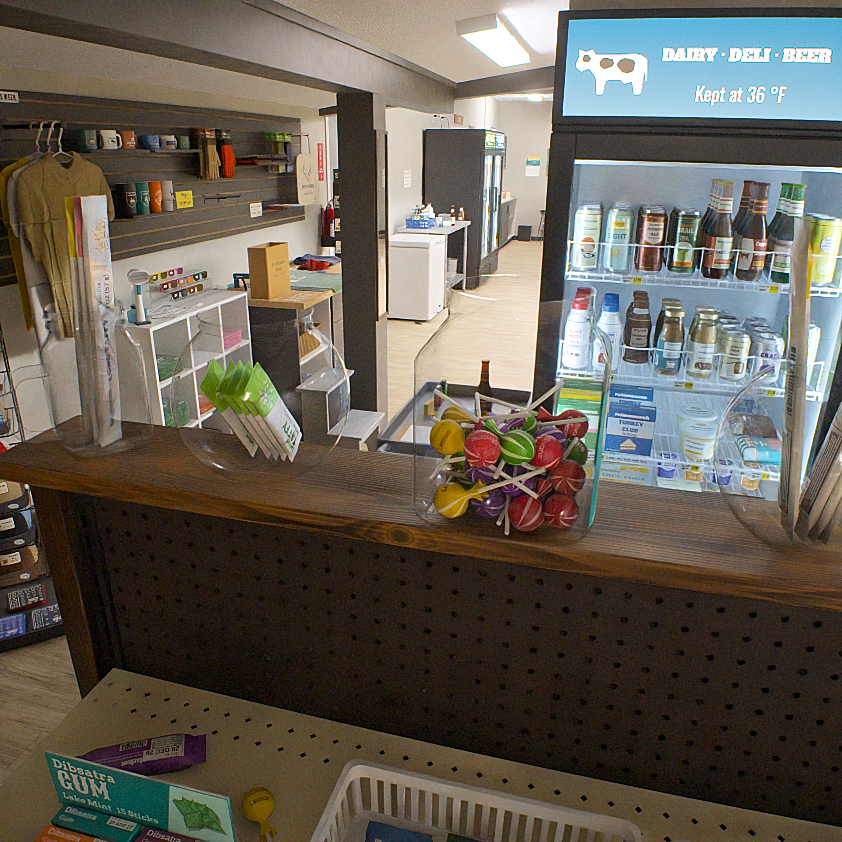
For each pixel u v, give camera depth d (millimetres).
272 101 4687
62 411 3135
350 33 3034
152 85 3477
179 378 3397
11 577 2403
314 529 587
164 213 3440
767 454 1779
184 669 764
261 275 3952
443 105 4862
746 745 599
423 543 561
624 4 2068
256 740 692
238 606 704
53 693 2231
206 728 706
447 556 612
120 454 684
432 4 2734
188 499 613
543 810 552
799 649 552
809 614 539
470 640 639
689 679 590
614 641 597
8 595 2646
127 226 3400
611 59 1440
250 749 682
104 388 667
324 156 5667
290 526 592
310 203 5177
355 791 593
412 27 3093
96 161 3136
